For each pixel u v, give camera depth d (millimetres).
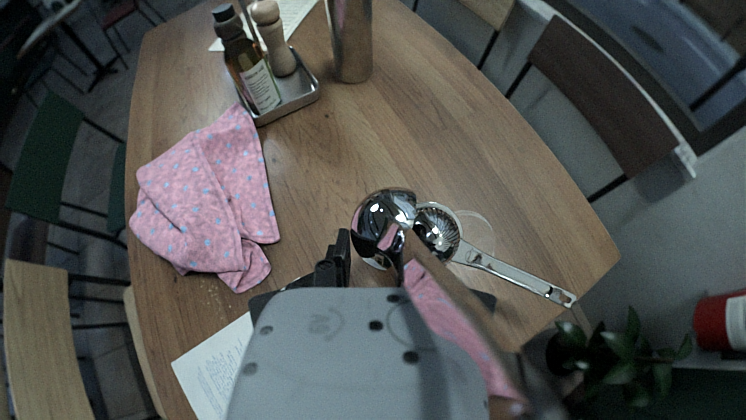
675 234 501
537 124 865
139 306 309
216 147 383
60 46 2245
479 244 350
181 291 321
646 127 439
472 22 888
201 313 311
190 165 337
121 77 1649
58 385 274
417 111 436
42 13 2075
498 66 898
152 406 813
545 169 397
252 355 80
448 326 65
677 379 484
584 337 665
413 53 499
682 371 492
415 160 399
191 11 626
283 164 397
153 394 487
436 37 524
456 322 62
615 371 465
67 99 1629
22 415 172
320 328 92
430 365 76
